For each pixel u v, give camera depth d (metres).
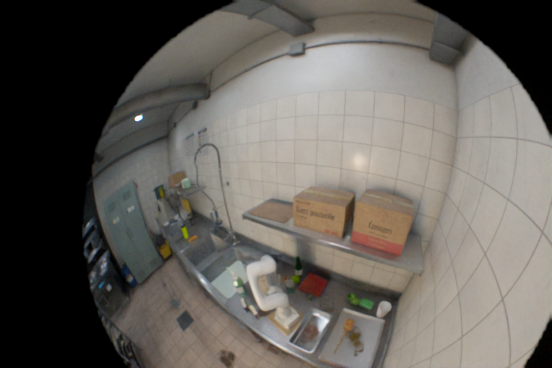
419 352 0.381
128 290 1.083
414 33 0.221
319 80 0.630
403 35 0.268
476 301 0.226
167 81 0.403
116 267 0.882
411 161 0.677
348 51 0.467
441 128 0.519
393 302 1.093
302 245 1.267
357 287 1.213
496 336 0.099
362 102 0.626
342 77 0.581
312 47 0.500
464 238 0.396
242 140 1.038
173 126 1.419
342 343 0.790
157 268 1.958
